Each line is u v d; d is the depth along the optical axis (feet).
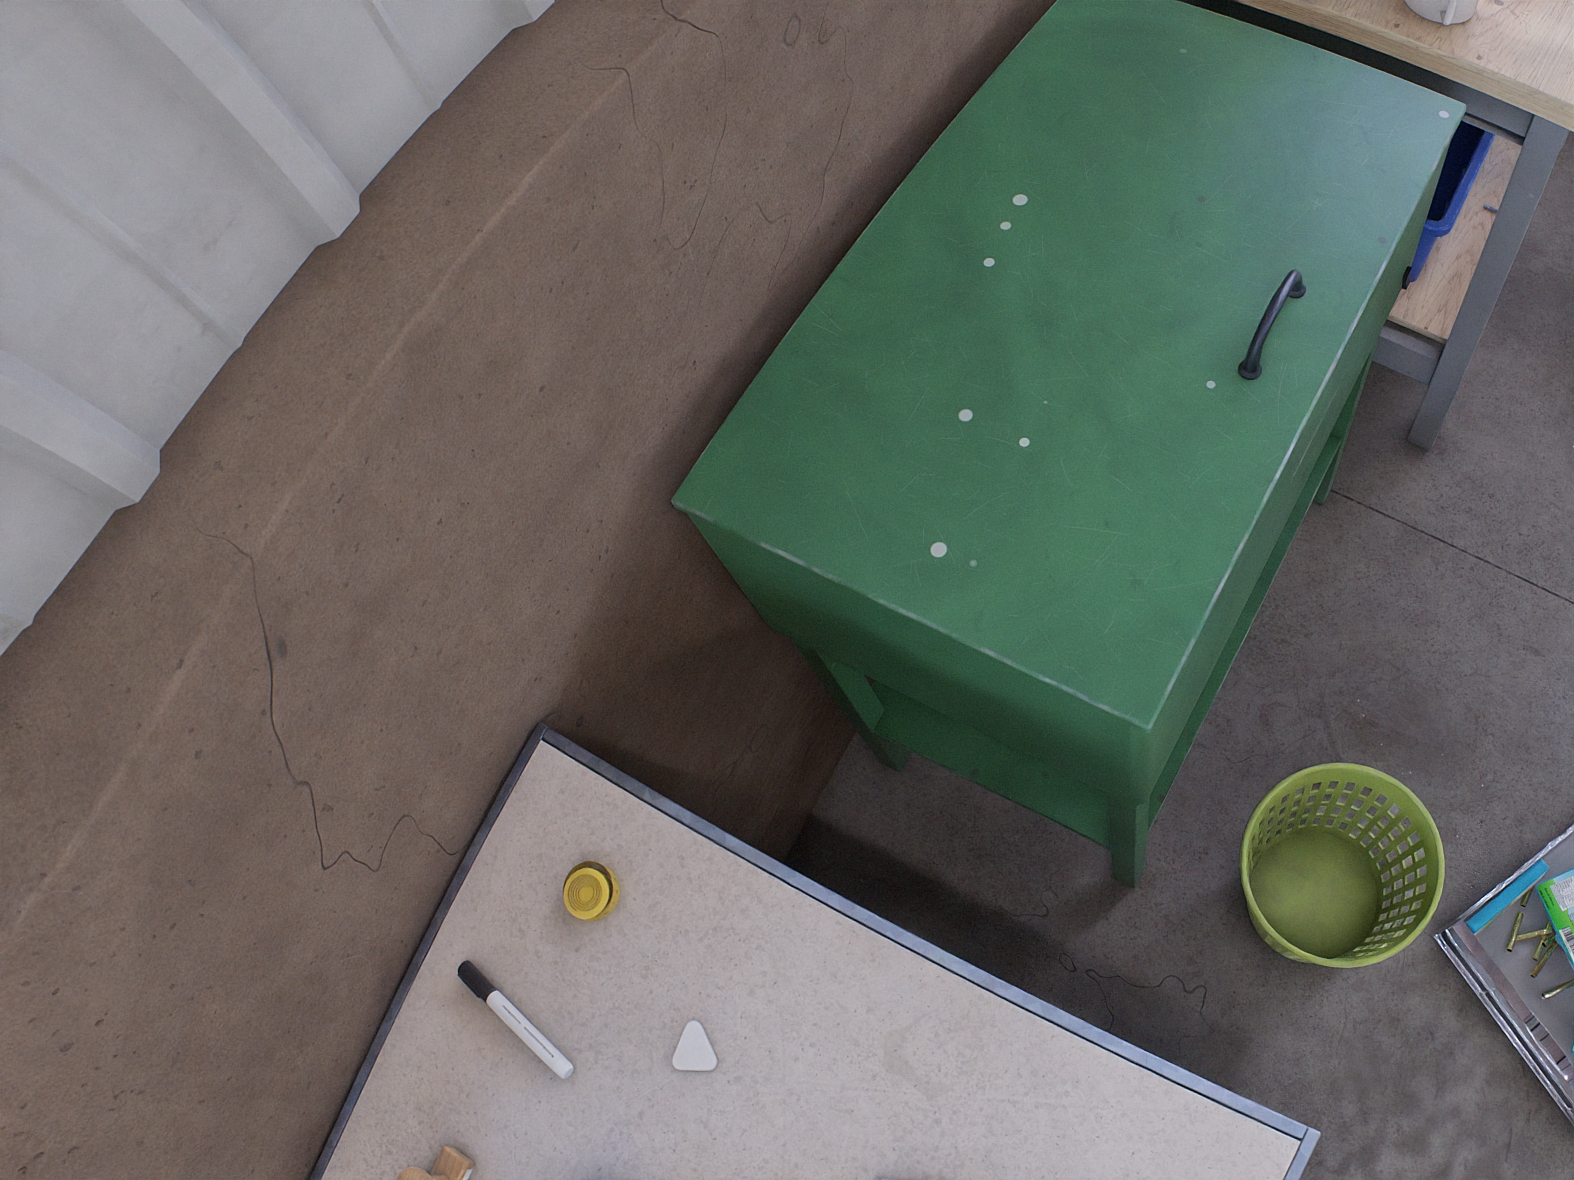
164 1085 2.140
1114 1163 2.895
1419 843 5.129
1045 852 5.784
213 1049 2.260
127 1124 2.073
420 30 2.157
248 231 2.000
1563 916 5.523
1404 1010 5.589
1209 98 3.701
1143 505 3.205
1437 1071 5.498
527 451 2.690
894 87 3.476
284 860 2.335
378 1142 2.796
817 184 3.367
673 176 2.715
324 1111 2.761
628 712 3.726
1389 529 6.384
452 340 2.257
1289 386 3.339
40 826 1.753
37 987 1.772
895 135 3.641
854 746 5.921
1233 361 3.360
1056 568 3.140
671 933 3.036
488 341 2.372
